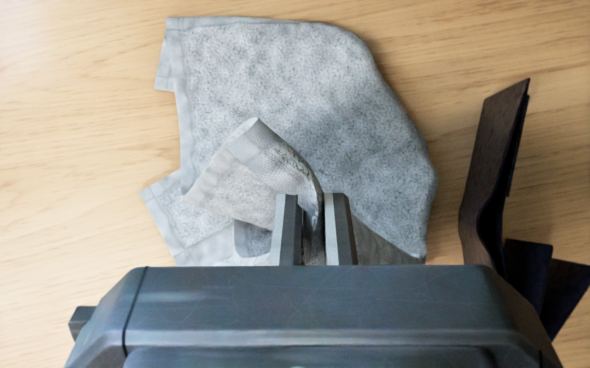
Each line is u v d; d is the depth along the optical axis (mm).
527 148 370
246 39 349
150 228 357
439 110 368
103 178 357
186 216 354
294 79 348
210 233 355
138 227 357
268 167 179
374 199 341
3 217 354
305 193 183
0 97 356
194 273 132
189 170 347
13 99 356
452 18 371
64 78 358
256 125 178
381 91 335
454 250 365
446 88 369
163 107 360
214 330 115
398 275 129
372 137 338
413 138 337
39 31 359
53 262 354
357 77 334
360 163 344
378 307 120
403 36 369
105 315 125
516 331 113
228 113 355
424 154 339
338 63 337
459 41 371
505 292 126
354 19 368
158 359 112
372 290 124
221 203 294
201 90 353
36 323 352
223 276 130
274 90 353
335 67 338
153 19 362
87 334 127
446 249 365
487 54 371
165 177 355
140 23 362
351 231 169
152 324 118
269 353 113
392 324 115
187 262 353
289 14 366
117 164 358
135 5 362
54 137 357
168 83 357
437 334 113
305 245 197
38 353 351
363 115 336
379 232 339
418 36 369
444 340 113
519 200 368
